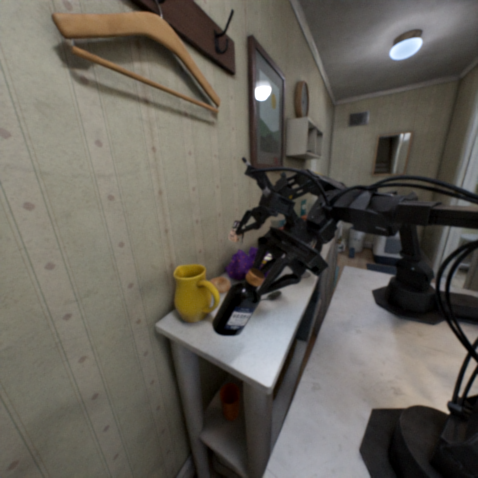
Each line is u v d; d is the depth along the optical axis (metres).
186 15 0.521
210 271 0.770
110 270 0.447
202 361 0.793
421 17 1.342
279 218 1.393
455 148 2.102
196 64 0.592
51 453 0.390
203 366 0.803
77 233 0.385
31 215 0.328
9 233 0.309
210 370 0.852
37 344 0.353
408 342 0.560
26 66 0.305
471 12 1.318
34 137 0.321
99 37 0.355
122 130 0.434
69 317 0.390
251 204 1.002
